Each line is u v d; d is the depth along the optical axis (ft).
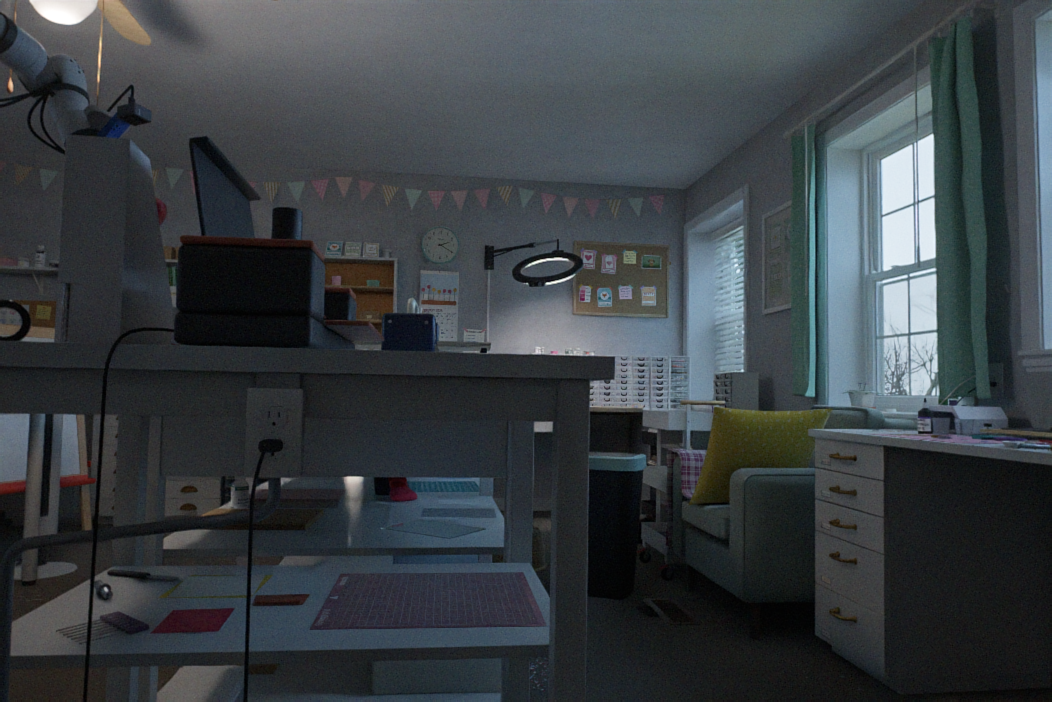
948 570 6.935
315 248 3.278
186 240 3.151
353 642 3.344
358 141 15.136
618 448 17.617
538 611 3.866
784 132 13.066
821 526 7.971
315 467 5.227
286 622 3.608
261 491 7.516
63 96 4.454
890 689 6.959
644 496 16.167
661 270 17.965
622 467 9.831
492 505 7.475
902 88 9.666
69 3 6.983
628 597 10.008
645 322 17.875
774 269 13.256
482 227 17.486
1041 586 7.052
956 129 8.263
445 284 17.279
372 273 17.074
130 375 3.091
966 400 8.373
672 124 13.854
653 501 15.729
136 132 14.795
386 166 16.803
